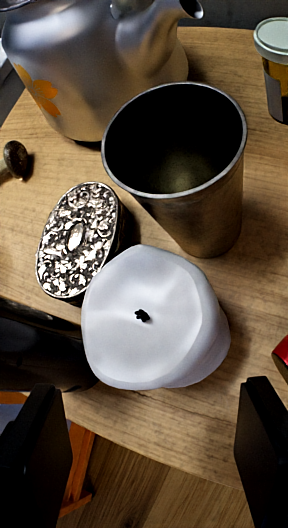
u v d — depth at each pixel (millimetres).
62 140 327
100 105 250
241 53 298
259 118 267
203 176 234
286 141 253
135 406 224
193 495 817
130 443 216
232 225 205
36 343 164
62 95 243
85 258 238
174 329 166
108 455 931
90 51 208
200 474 195
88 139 288
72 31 193
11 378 151
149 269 178
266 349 211
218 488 805
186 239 205
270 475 63
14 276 291
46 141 335
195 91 166
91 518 868
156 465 881
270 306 219
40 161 327
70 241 245
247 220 243
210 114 176
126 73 231
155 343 166
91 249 239
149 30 182
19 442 68
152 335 169
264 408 79
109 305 180
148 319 173
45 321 182
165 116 186
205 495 807
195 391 216
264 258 230
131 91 246
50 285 240
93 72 223
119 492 879
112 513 859
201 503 801
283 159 249
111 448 936
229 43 308
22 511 58
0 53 413
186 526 785
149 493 855
